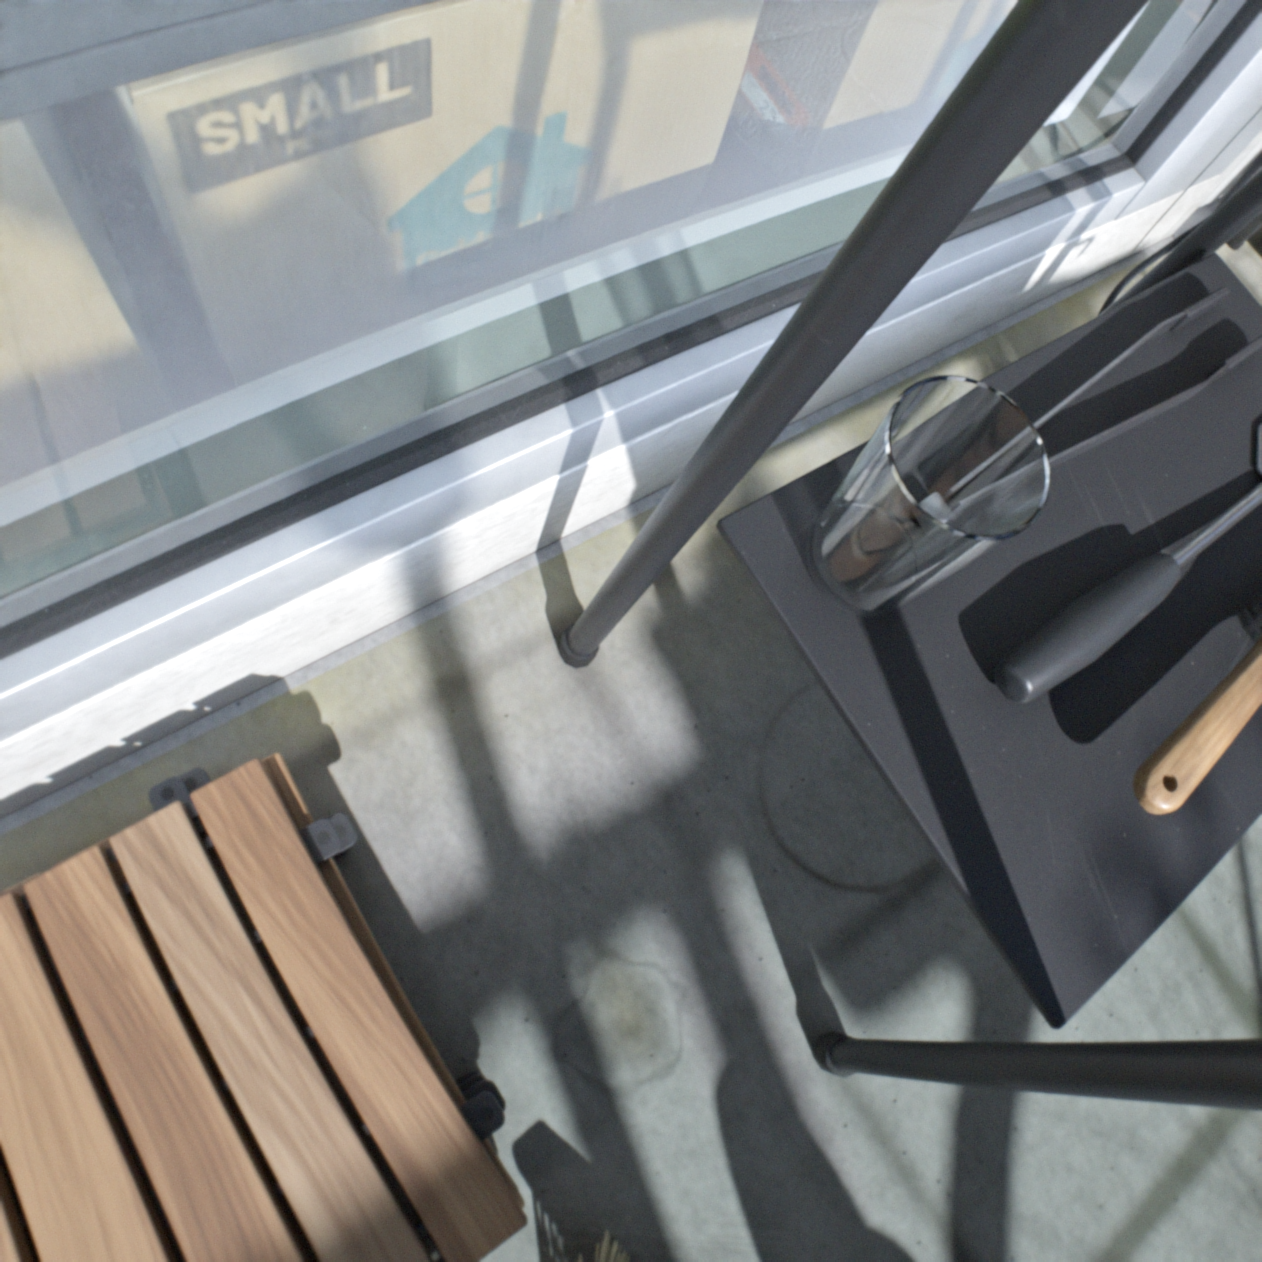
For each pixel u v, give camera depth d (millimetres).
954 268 692
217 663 513
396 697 613
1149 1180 581
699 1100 545
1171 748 386
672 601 695
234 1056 424
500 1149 504
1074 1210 561
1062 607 450
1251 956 677
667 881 604
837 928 616
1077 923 379
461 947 553
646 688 661
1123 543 477
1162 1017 638
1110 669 441
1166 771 379
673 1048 556
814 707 686
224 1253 385
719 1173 527
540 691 641
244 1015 434
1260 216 1020
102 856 449
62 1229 374
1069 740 418
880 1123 562
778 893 618
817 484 445
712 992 578
